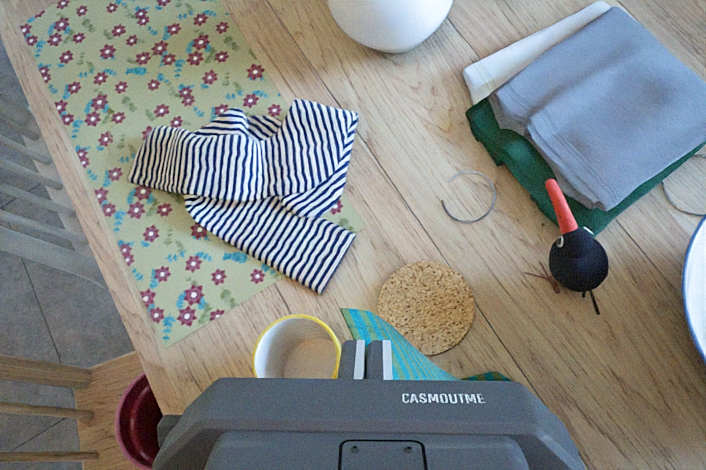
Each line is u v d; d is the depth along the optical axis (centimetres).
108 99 85.6
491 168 72.9
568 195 68.1
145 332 73.4
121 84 86.1
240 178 75.1
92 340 156.5
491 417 17.9
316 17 84.4
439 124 76.0
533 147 71.0
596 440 61.6
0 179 177.8
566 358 64.6
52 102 87.2
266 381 19.8
